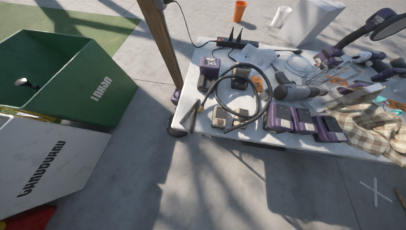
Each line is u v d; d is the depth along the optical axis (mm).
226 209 857
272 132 390
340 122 416
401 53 1846
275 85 495
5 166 506
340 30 2102
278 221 837
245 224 822
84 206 834
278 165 1010
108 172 938
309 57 591
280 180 958
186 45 1732
